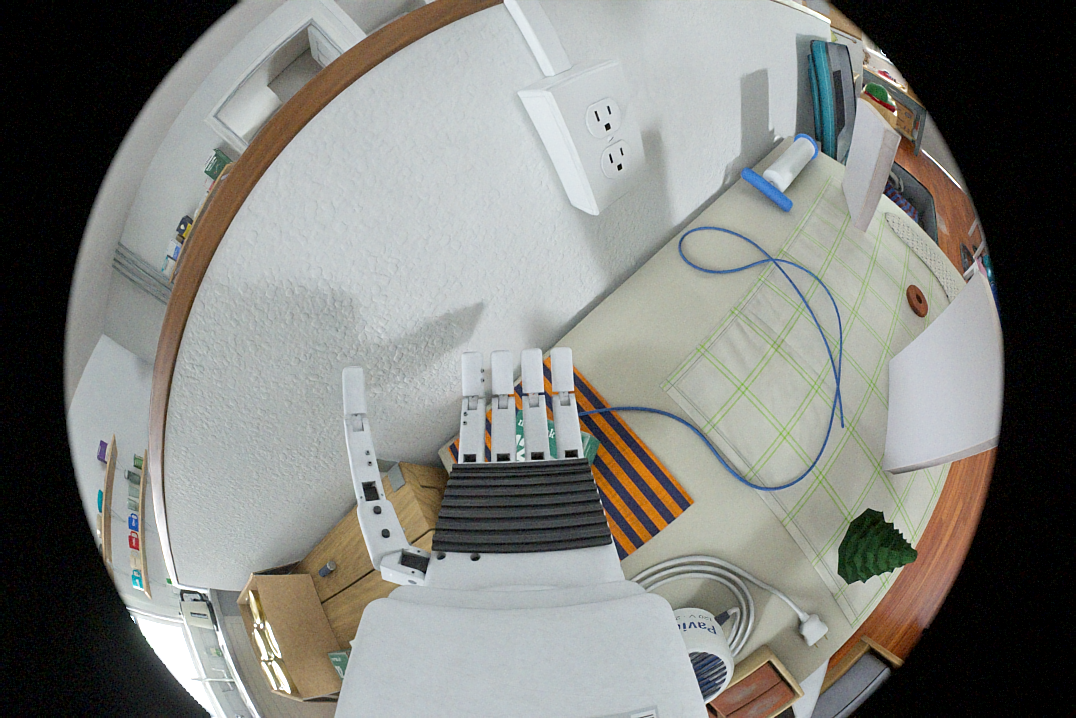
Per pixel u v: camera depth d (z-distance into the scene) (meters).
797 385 0.215
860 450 0.156
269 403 0.183
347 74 0.076
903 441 0.107
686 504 0.228
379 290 0.194
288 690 0.138
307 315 0.167
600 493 0.265
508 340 0.317
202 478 0.155
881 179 0.113
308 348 0.183
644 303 0.319
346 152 0.115
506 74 0.125
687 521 0.223
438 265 0.210
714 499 0.219
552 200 0.223
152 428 0.089
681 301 0.301
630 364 0.302
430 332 0.250
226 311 0.119
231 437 0.168
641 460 0.261
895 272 0.162
